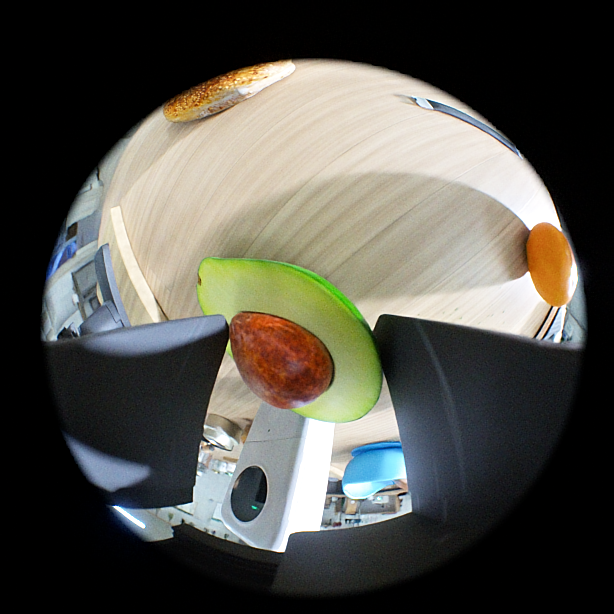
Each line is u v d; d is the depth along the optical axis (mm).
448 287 76
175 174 52
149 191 55
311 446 82
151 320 108
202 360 51
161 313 116
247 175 59
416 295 83
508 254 50
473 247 59
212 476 2523
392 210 62
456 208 51
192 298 106
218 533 1306
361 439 191
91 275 700
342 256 79
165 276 98
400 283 81
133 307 105
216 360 60
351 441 198
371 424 164
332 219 69
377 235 70
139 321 114
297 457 73
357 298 90
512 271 54
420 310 87
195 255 87
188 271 94
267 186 62
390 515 1216
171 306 114
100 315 80
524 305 61
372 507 1494
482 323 81
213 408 212
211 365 56
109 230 57
